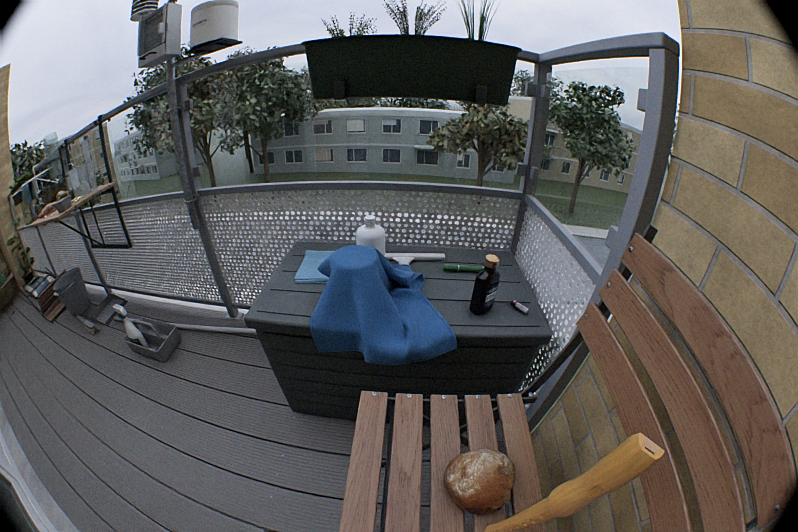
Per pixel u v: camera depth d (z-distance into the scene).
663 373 0.203
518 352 0.628
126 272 1.200
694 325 0.177
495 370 0.669
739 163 0.139
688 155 0.235
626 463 0.094
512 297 0.698
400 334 0.596
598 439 0.409
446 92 0.564
